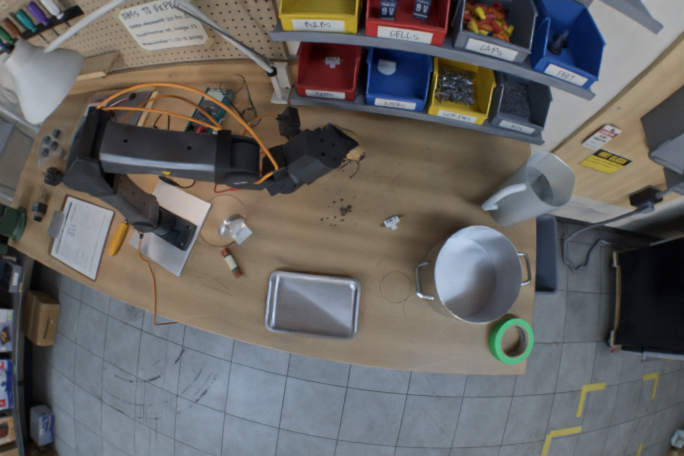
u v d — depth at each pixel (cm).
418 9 39.4
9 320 100.8
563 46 40.0
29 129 130.1
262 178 39.7
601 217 133.7
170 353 142.1
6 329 97.0
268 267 65.3
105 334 144.4
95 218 69.7
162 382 137.0
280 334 61.2
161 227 62.2
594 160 82.1
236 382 137.9
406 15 41.8
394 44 40.5
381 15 39.7
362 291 63.3
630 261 121.9
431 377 136.2
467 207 67.7
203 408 133.2
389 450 125.4
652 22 19.4
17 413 87.2
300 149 38.2
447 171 70.3
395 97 55.0
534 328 139.7
